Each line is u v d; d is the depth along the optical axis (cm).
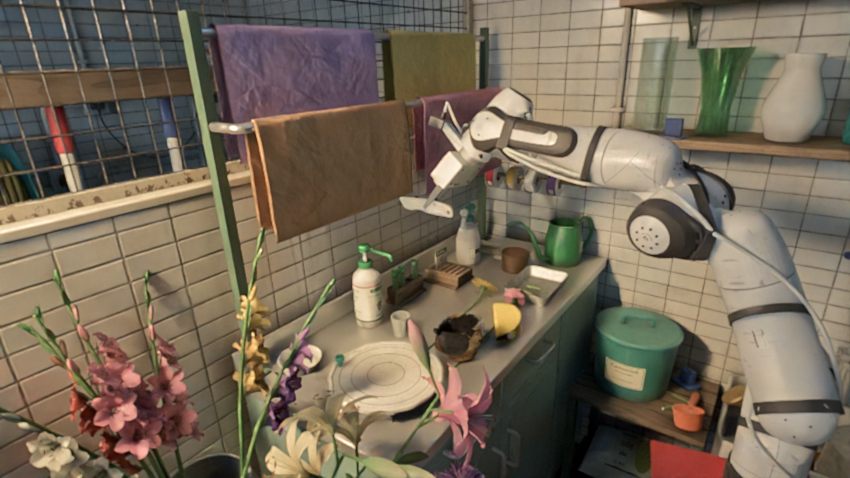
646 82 143.5
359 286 122.6
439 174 118.1
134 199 88.7
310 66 104.8
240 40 90.7
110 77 85.4
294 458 70.6
